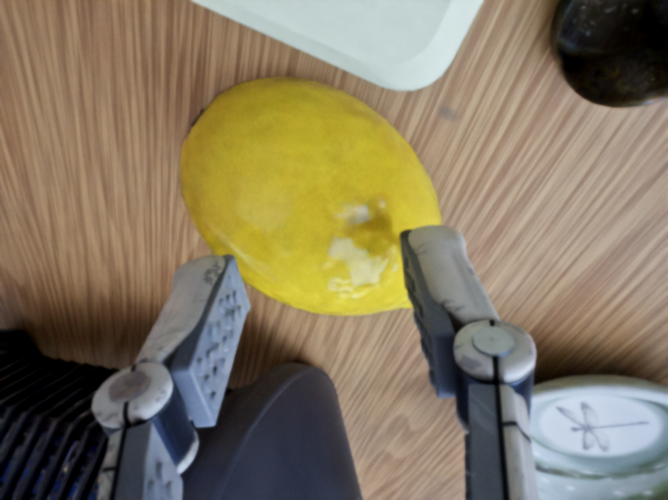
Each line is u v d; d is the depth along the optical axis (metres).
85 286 0.246
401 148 0.124
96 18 0.151
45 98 0.176
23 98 0.178
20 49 0.165
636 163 0.141
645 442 0.207
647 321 0.177
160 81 0.160
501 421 0.062
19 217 0.223
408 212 0.120
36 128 0.186
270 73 0.149
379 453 0.285
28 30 0.160
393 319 0.208
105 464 0.066
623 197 0.148
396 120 0.150
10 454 0.200
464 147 0.150
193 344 0.084
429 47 0.068
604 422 0.205
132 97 0.167
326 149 0.110
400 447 0.275
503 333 0.074
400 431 0.264
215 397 0.087
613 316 0.179
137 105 0.168
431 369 0.088
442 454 0.269
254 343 0.243
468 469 0.061
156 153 0.180
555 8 0.121
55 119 0.181
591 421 0.207
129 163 0.186
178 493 0.075
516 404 0.065
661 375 0.192
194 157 0.116
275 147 0.109
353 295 0.124
